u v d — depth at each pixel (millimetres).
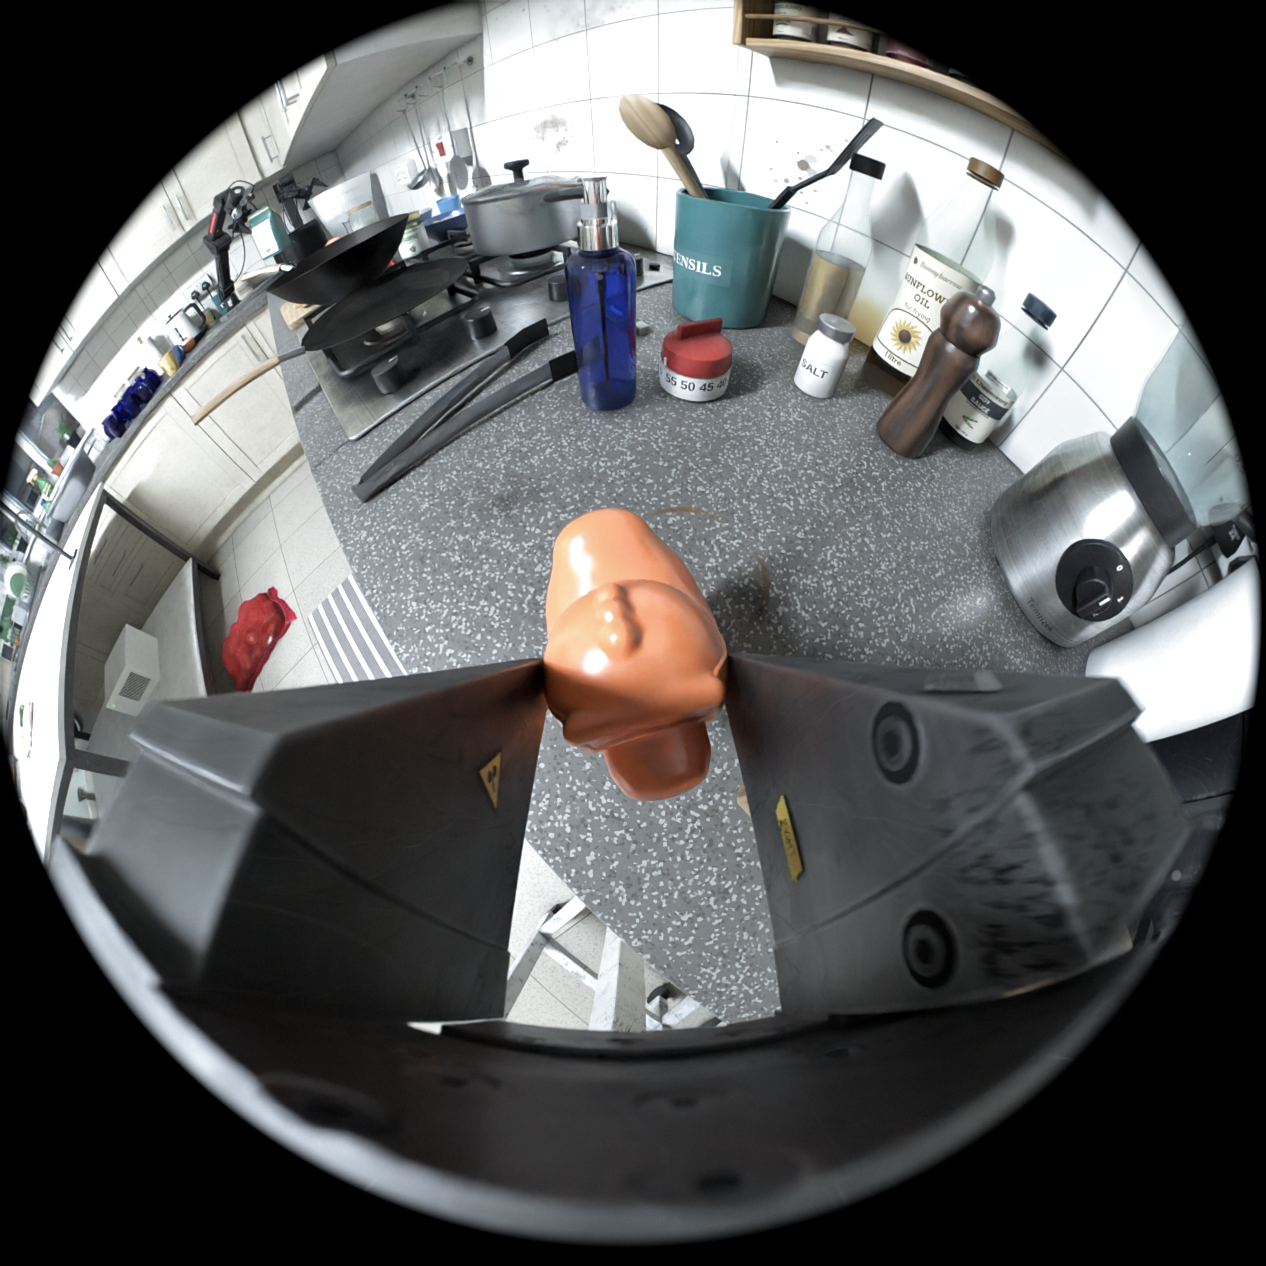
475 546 260
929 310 219
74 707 675
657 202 390
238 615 1142
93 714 839
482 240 370
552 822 195
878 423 297
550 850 189
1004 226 123
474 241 381
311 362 395
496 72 216
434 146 424
